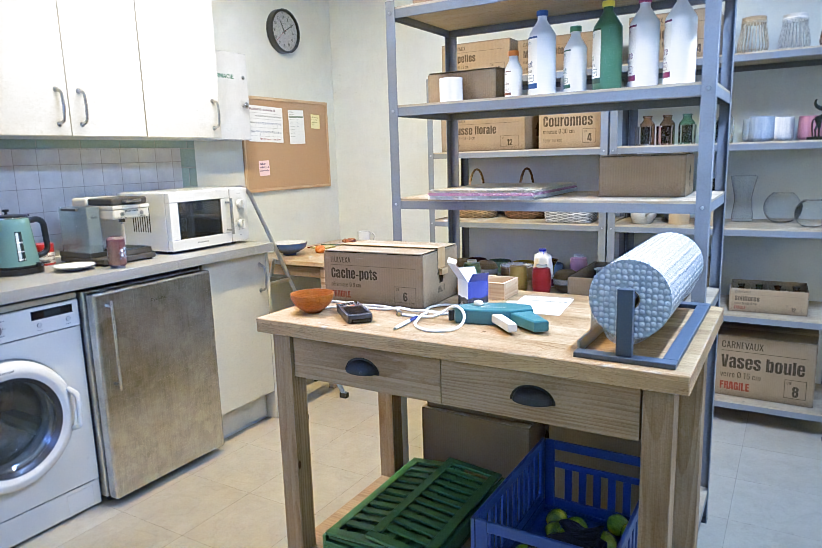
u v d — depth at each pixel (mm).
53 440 2298
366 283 1863
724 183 2091
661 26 2995
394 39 2112
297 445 1812
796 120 3106
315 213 4377
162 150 3284
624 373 1267
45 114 2445
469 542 1857
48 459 2272
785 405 2981
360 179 4458
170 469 2676
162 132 2897
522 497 1867
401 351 1532
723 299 3284
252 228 3878
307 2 4165
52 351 2304
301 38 4139
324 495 2540
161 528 2344
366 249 1886
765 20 2863
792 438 2912
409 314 1720
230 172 3698
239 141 3741
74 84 2534
